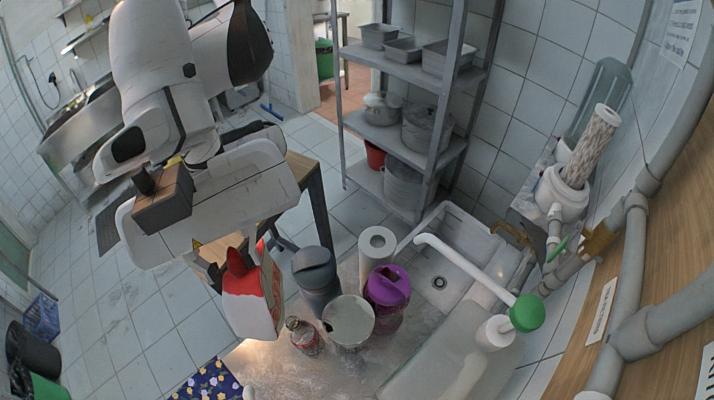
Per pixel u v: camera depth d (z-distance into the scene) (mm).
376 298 365
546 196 508
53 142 1129
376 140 1313
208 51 235
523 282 692
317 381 457
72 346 950
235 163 228
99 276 1342
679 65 176
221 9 250
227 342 1191
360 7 3002
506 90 1017
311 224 1681
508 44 878
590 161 408
